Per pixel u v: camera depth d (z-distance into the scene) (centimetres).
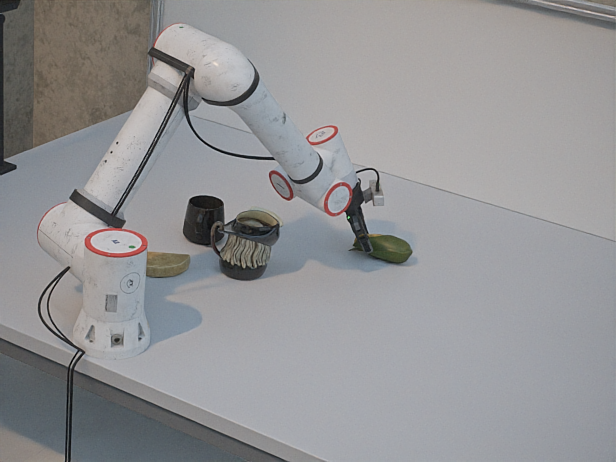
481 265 251.7
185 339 204.8
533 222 280.0
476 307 231.7
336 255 247.1
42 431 259.2
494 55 273.8
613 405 201.7
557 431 191.4
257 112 198.6
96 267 189.4
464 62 278.2
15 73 366.1
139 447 258.1
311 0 293.2
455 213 279.1
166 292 221.0
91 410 269.5
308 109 305.1
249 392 190.8
